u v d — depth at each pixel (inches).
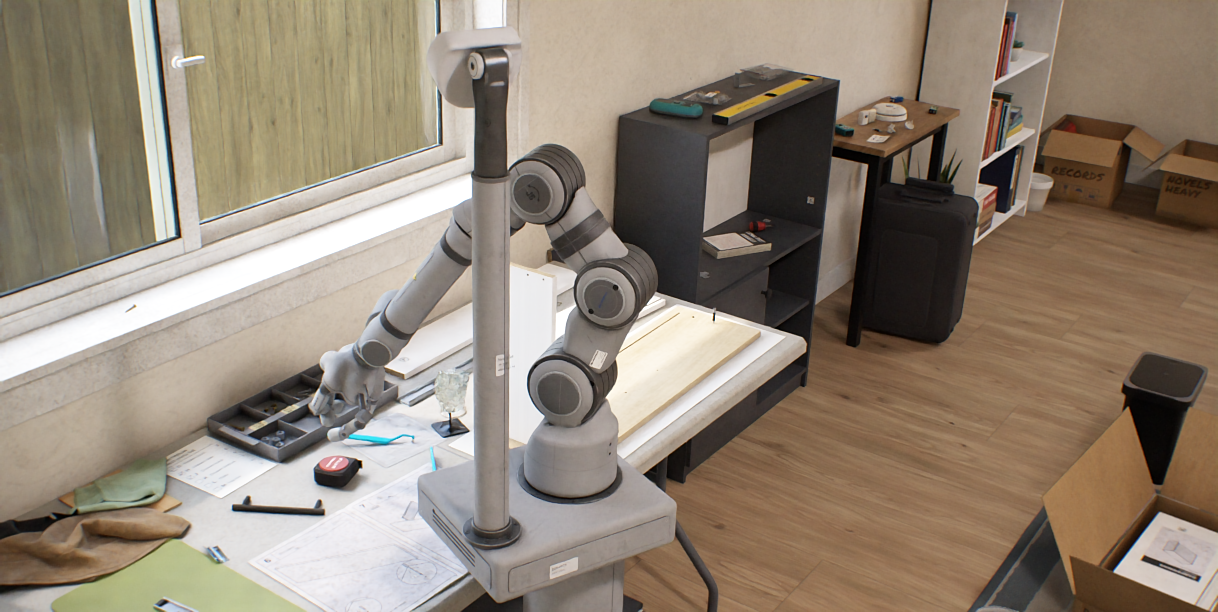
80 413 90.95
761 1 158.16
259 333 103.20
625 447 98.18
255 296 100.93
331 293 108.85
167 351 95.13
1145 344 188.40
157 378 95.83
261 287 99.67
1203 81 245.29
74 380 89.05
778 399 167.16
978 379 175.97
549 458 78.45
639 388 105.76
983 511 145.62
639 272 74.05
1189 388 149.45
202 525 86.82
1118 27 251.13
